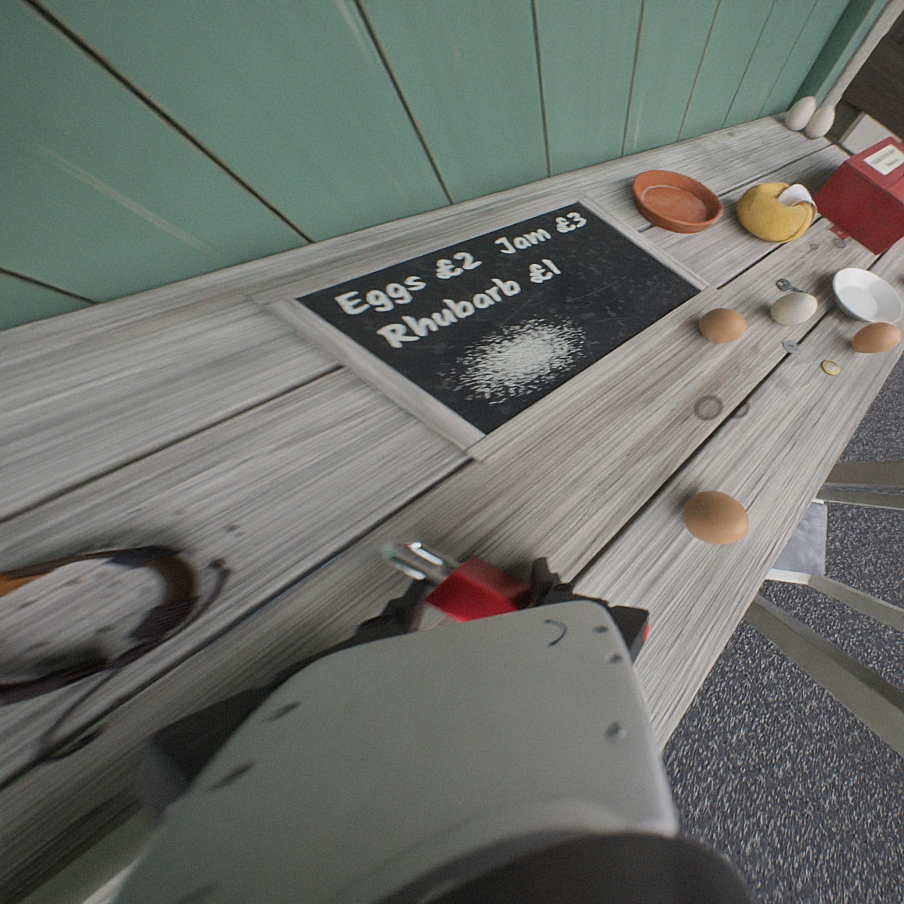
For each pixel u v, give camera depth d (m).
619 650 0.110
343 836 0.056
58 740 0.133
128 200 0.171
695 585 0.228
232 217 0.204
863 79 0.724
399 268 0.249
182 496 0.170
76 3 0.125
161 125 0.159
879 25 0.704
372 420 0.209
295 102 0.183
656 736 0.189
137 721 0.139
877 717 0.325
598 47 0.276
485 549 0.200
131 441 0.173
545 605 0.147
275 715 0.082
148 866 0.053
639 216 0.367
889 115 0.746
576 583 0.208
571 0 0.235
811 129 0.570
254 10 0.152
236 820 0.059
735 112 0.501
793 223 0.380
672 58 0.338
